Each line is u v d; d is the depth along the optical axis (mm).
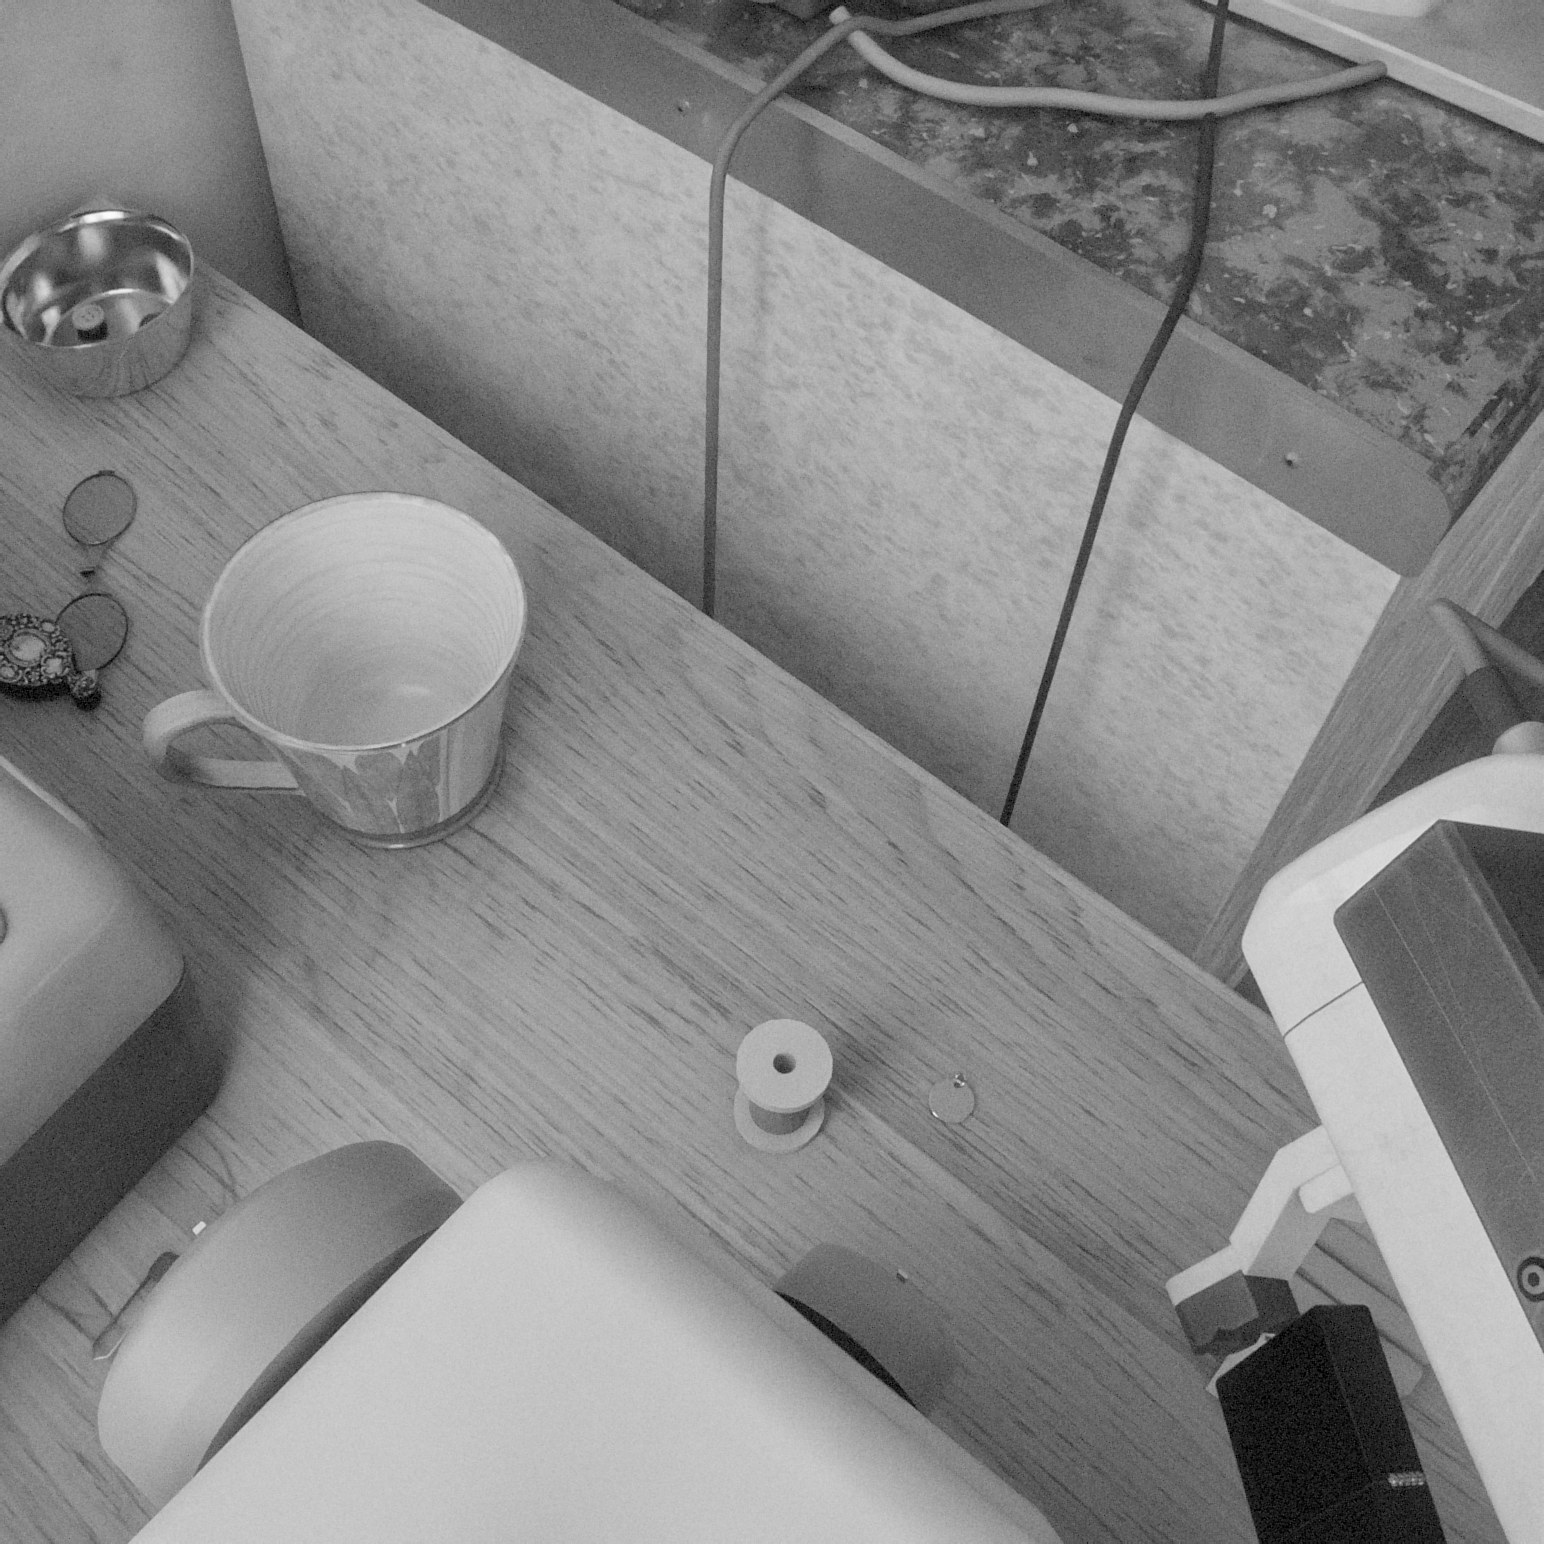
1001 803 778
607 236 694
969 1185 544
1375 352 524
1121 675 658
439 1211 283
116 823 604
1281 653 589
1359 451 506
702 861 604
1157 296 533
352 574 590
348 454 699
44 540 671
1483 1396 271
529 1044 565
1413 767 1534
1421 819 304
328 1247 264
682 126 615
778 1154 548
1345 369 519
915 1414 299
